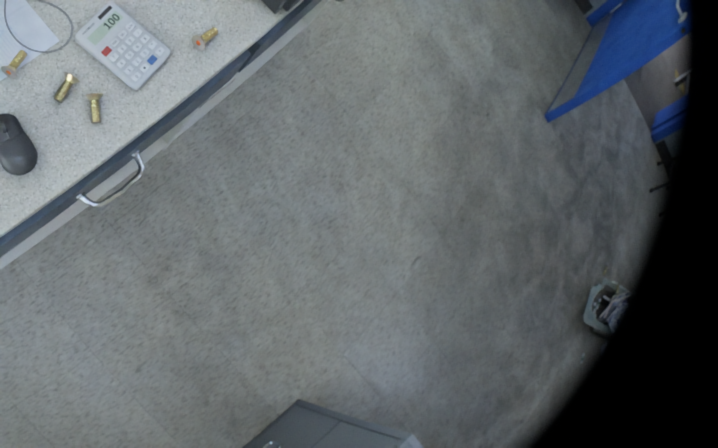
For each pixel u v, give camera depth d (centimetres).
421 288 163.9
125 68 100.0
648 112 192.4
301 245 172.9
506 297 158.6
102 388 152.7
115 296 166.0
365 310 161.9
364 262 169.5
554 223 170.4
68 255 171.4
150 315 163.4
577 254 162.5
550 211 173.0
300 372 153.4
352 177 182.8
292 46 203.8
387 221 175.6
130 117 97.8
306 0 112.6
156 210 178.1
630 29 154.3
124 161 105.3
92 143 95.7
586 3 213.1
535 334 148.9
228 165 184.7
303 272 168.8
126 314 163.5
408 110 193.8
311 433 121.0
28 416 147.9
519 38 209.4
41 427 146.3
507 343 149.4
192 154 186.2
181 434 145.3
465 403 140.2
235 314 163.3
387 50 204.4
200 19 106.0
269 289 166.7
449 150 186.7
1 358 156.2
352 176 183.0
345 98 195.5
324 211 177.8
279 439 130.8
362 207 178.1
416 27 209.3
